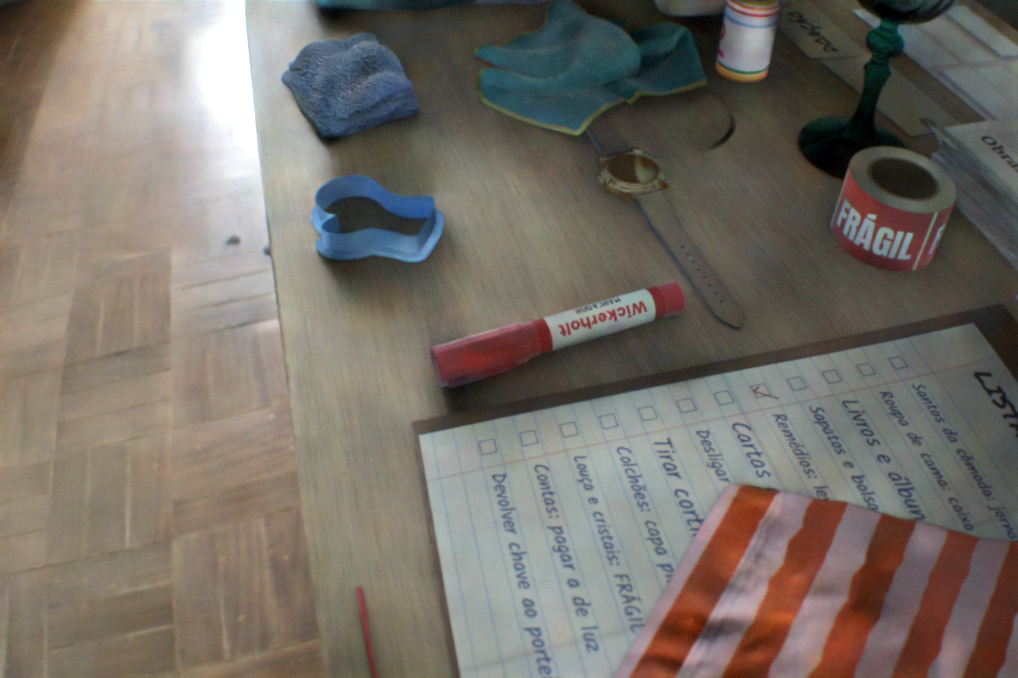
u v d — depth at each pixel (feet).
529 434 1.146
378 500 1.091
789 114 1.796
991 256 1.448
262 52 2.032
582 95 1.806
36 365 4.553
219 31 7.641
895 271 1.417
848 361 1.244
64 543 3.717
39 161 6.122
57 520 3.808
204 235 5.390
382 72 1.799
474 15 2.169
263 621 3.474
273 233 1.505
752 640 0.922
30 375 4.496
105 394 4.399
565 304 1.362
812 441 1.133
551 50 1.862
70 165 6.052
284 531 3.795
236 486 3.975
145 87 6.893
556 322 1.251
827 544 1.007
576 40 1.903
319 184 1.616
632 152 1.647
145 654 3.341
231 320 4.809
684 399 1.188
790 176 1.624
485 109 1.818
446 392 1.226
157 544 3.737
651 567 0.999
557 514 1.054
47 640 3.343
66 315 4.853
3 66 7.489
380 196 1.547
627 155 1.620
